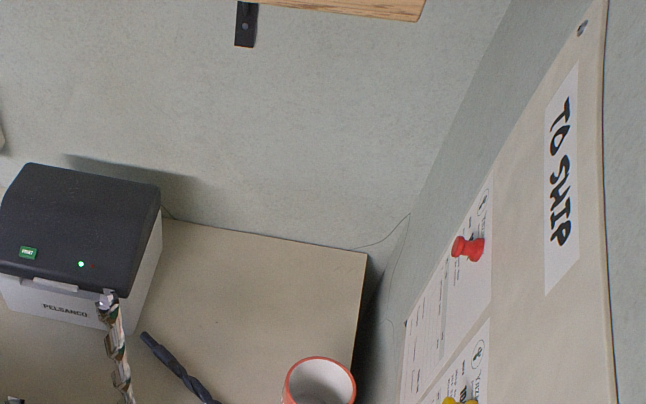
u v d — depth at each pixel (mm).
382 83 705
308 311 888
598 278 307
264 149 822
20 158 951
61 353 862
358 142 778
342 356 852
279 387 831
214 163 863
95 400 827
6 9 744
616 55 366
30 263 784
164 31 716
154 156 879
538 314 364
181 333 875
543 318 356
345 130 768
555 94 421
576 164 361
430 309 611
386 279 923
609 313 295
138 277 816
